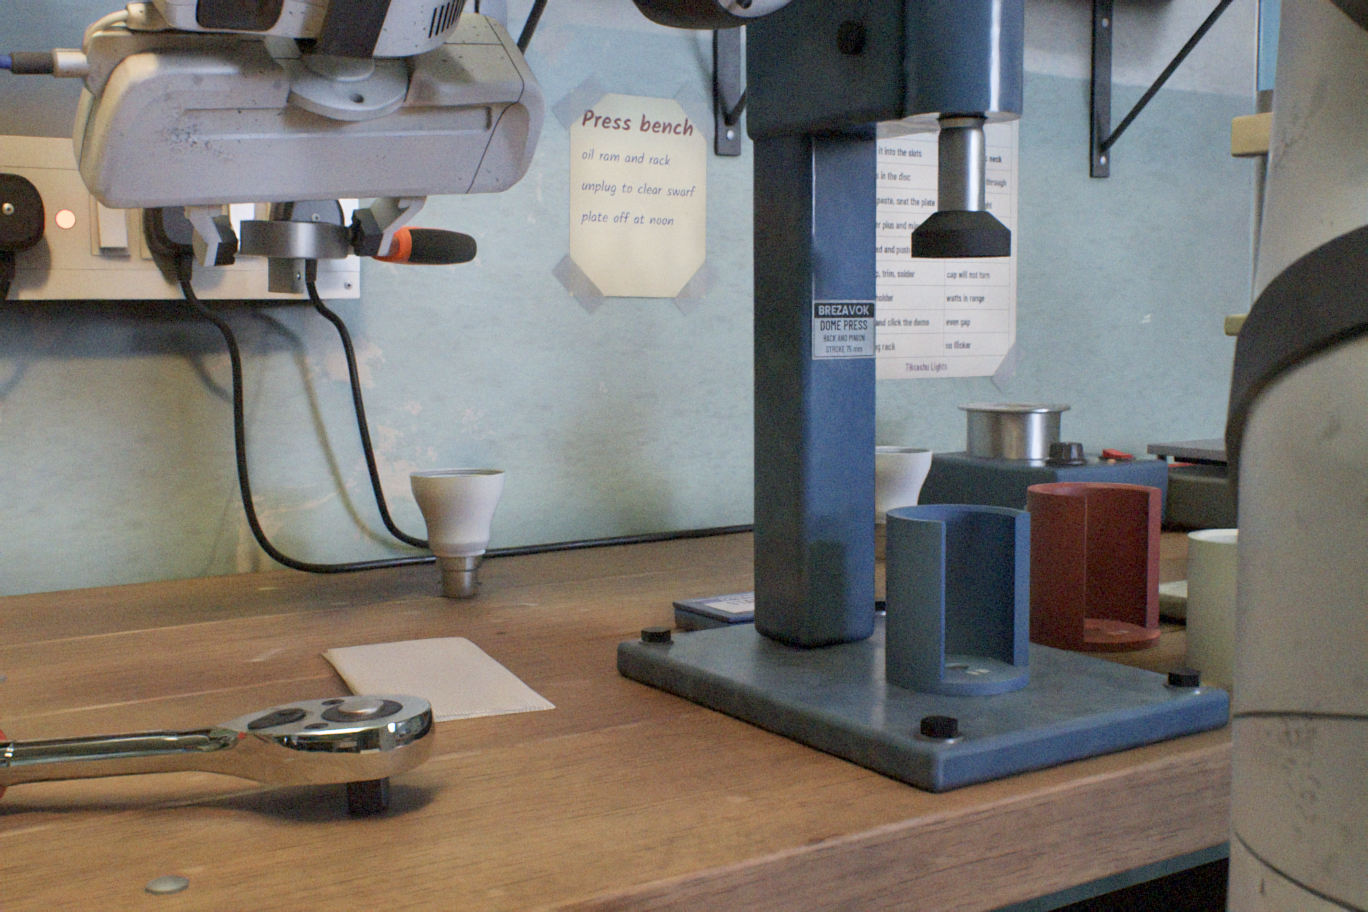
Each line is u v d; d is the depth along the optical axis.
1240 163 1.540
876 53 0.623
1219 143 1.520
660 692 0.685
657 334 1.185
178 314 0.989
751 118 0.697
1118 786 0.565
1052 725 0.569
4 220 0.863
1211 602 0.697
